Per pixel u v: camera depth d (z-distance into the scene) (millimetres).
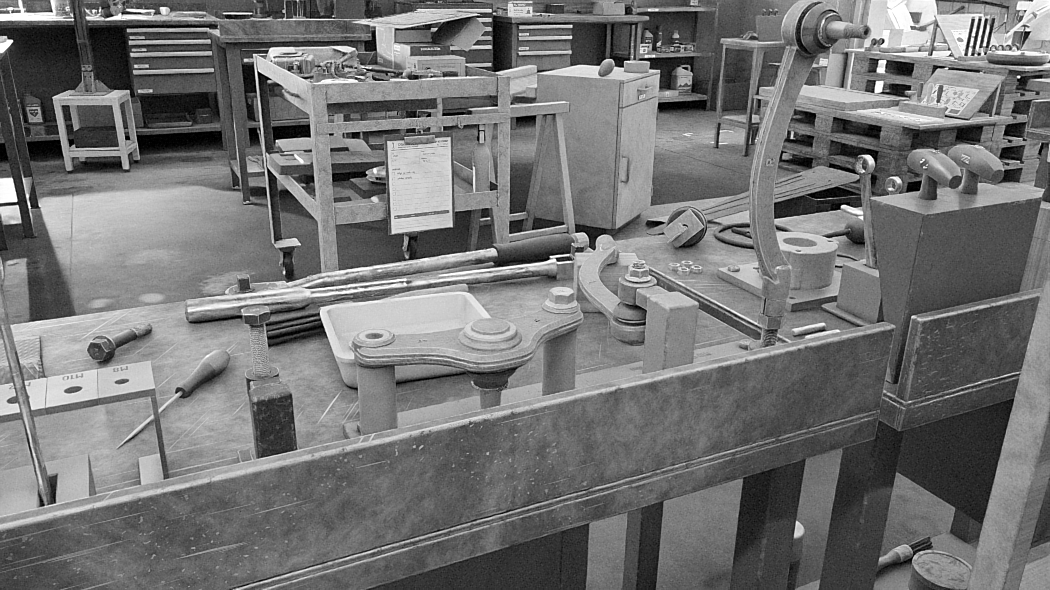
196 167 5557
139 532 476
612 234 4250
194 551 495
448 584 703
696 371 627
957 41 5530
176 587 497
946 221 742
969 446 1175
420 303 879
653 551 1301
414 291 929
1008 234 788
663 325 663
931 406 773
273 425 594
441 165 2705
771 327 747
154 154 5917
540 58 6986
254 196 4876
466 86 2678
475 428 555
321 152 2540
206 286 3489
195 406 728
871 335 702
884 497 868
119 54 6156
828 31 640
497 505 585
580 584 1254
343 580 549
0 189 4210
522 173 5544
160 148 6115
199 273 3636
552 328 647
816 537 1988
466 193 2805
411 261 1028
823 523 2039
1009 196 791
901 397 757
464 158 5962
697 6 7903
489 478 574
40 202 4676
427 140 2650
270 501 506
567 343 679
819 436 716
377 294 962
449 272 1062
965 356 771
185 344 847
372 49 6940
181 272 3645
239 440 677
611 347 855
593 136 4033
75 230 4196
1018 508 517
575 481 610
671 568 1875
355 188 2983
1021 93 5222
